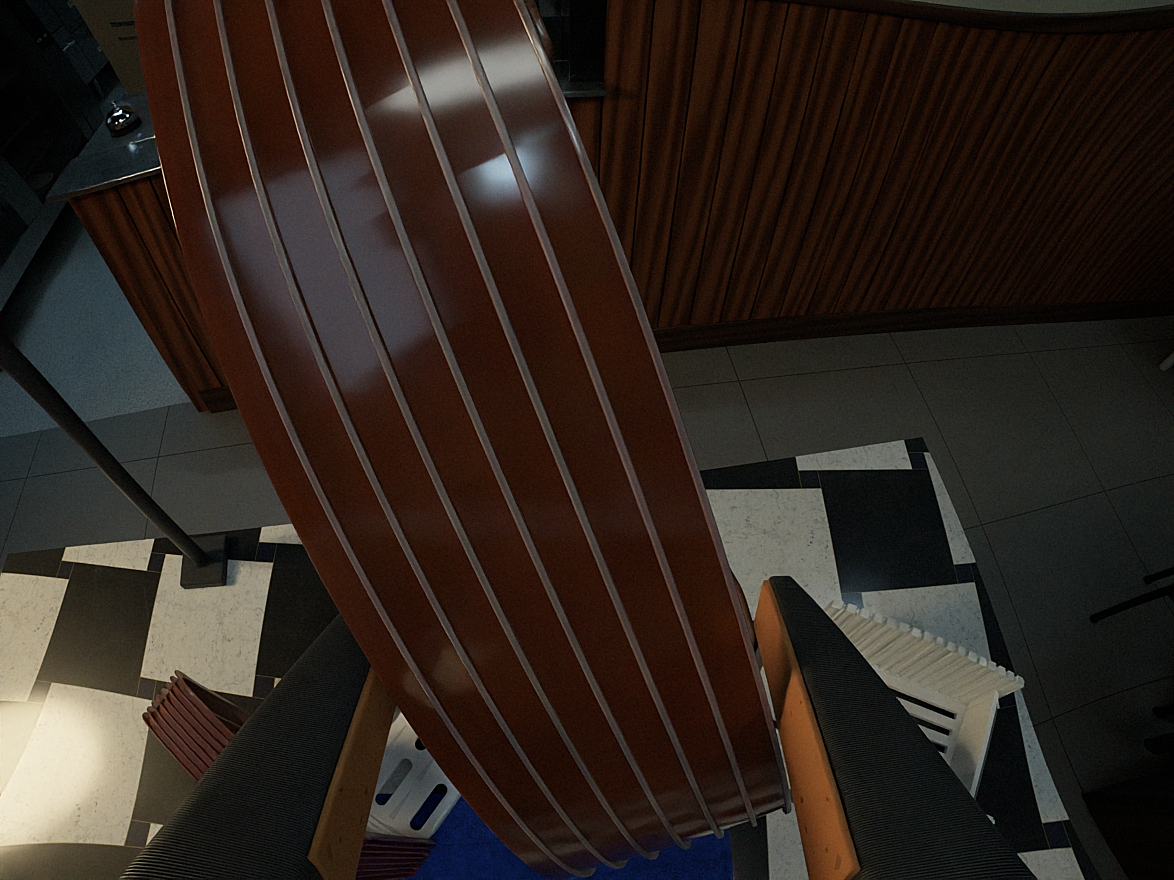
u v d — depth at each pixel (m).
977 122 1.368
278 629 0.630
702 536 0.087
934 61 1.218
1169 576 1.566
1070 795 1.247
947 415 1.890
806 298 1.882
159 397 1.886
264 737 0.078
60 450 1.764
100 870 0.476
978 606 0.649
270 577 0.661
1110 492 1.735
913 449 0.765
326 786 0.073
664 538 0.087
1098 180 1.558
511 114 0.072
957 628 0.636
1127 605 1.378
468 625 0.089
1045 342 2.096
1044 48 1.194
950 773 0.072
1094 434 1.864
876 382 1.953
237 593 0.648
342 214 0.073
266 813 0.067
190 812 0.064
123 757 0.534
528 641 0.090
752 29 1.146
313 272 0.075
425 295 0.076
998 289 1.953
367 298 0.076
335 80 0.070
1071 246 1.798
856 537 0.699
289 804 0.069
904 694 0.596
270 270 0.075
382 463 0.082
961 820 0.065
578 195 0.074
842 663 0.094
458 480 0.083
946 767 0.073
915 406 1.905
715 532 0.086
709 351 2.001
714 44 1.172
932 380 1.966
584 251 0.076
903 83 1.271
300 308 0.075
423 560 0.086
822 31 1.153
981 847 0.061
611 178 1.439
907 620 0.644
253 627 0.629
